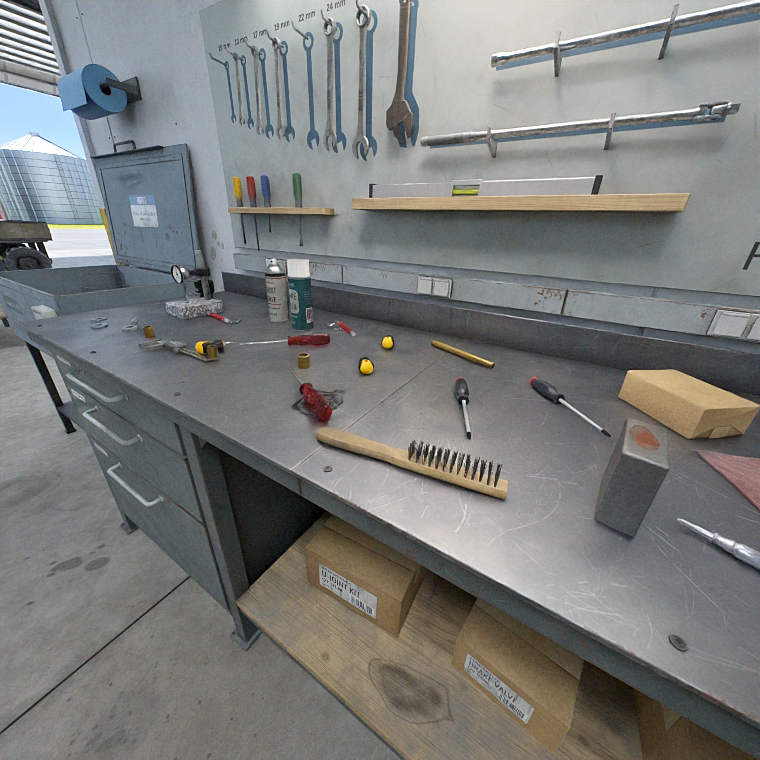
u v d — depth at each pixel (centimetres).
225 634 104.4
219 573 92.1
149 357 78.8
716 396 55.2
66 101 145.3
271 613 90.1
